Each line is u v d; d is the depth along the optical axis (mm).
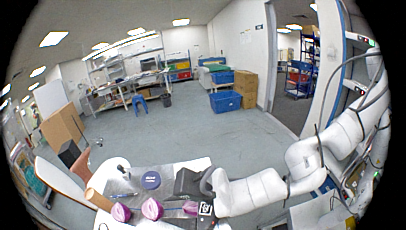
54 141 1293
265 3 1097
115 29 2383
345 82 299
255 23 1552
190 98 3177
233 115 2154
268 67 1680
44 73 1624
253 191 153
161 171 438
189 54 4501
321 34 525
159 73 2654
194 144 1611
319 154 119
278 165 1065
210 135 1740
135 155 1500
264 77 1852
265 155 1240
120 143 1762
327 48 531
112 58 4227
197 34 4440
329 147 102
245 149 1393
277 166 1058
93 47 2978
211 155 1398
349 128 67
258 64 1921
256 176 174
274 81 1735
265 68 1754
